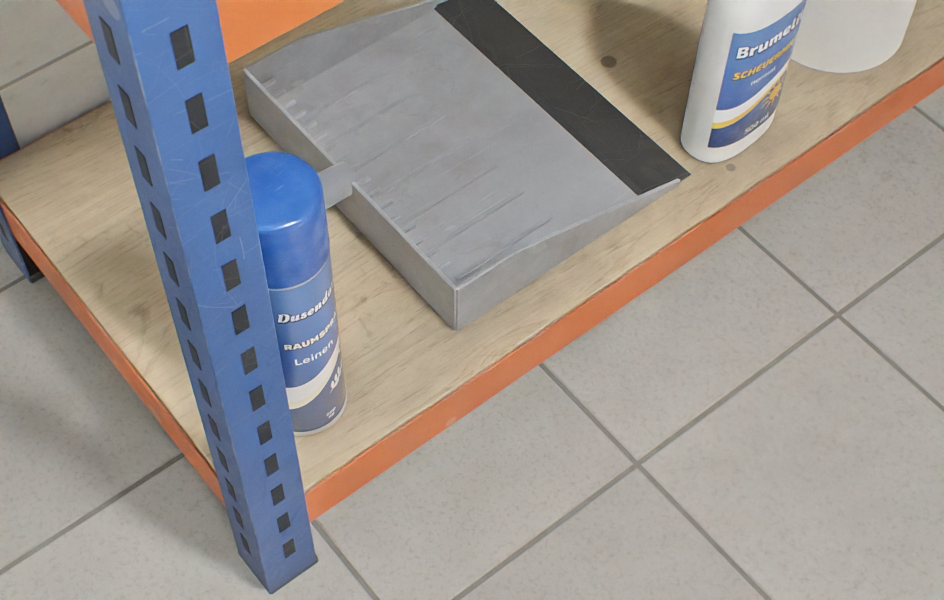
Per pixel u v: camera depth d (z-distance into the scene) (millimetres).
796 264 1131
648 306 1107
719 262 1131
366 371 955
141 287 990
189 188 623
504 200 1030
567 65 1109
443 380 952
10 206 1028
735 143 1043
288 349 844
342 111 1077
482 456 1033
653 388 1066
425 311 982
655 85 1099
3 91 1024
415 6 1118
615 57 1115
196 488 1017
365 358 961
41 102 1054
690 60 1114
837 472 1029
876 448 1041
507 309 984
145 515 1005
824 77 1106
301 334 834
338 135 1062
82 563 984
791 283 1120
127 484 1018
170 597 971
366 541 996
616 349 1085
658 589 978
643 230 1022
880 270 1128
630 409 1056
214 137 611
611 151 1054
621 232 1021
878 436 1046
